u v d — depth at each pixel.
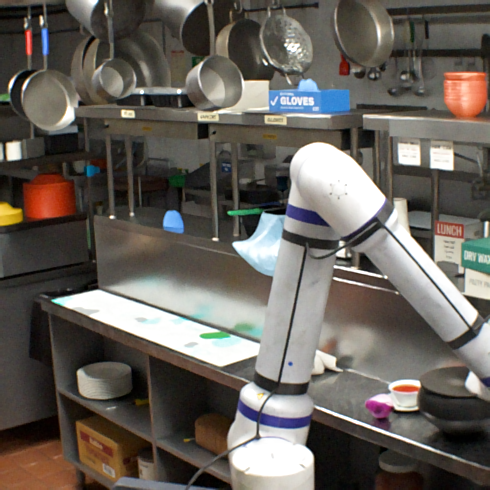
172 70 7.914
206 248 3.379
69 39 9.233
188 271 3.492
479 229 5.427
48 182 4.454
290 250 1.824
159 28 7.975
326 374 2.860
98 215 3.963
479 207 5.549
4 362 4.350
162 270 3.630
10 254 4.314
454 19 5.542
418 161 2.485
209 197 7.186
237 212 3.238
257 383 1.888
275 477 1.672
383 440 2.402
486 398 1.897
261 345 1.889
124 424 3.541
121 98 3.622
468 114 2.449
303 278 1.819
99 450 3.807
